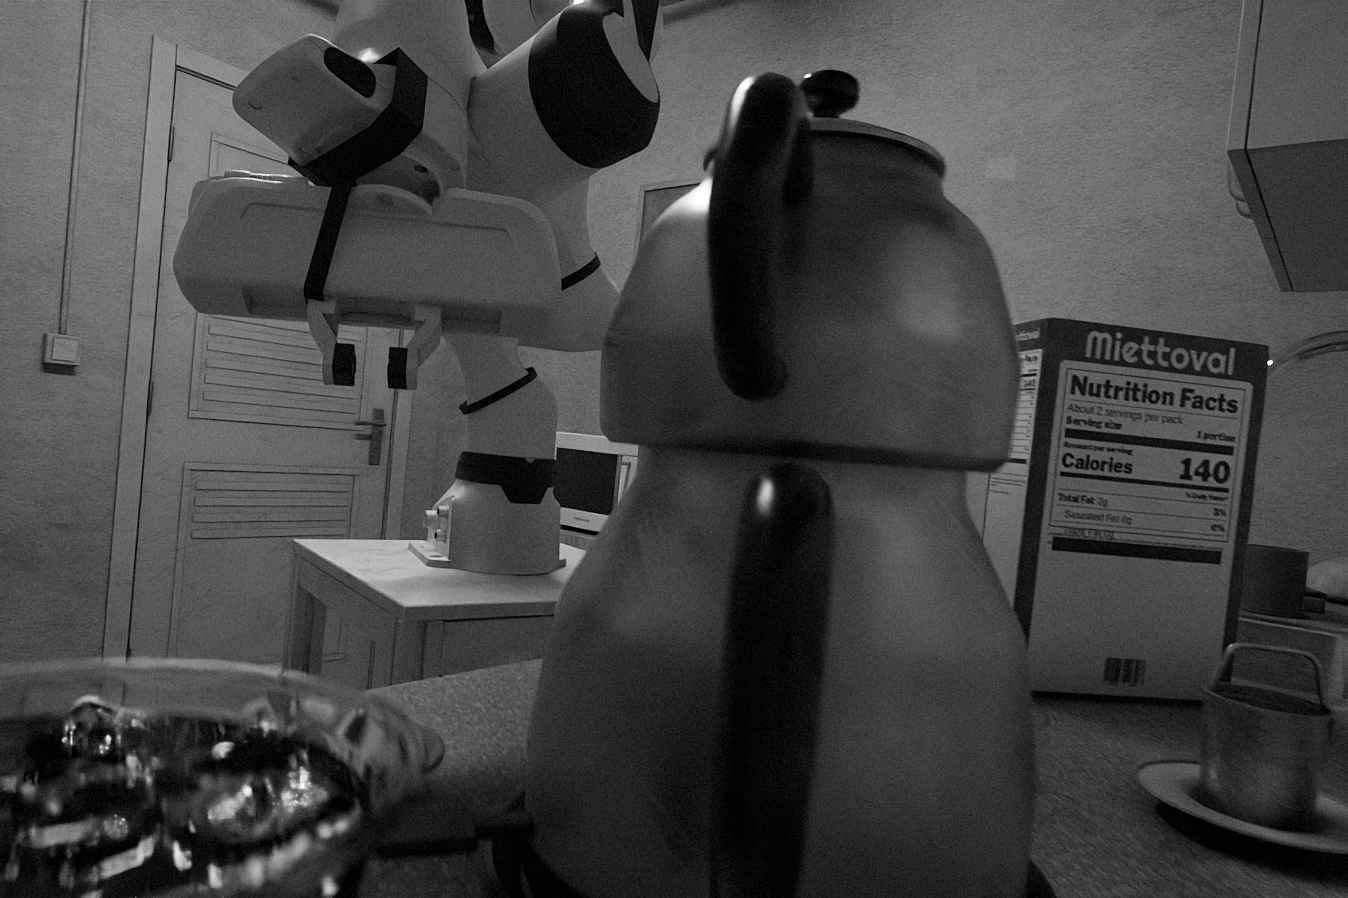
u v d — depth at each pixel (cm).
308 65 45.3
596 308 106.9
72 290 240.6
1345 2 89.8
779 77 21.4
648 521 27.5
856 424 24.3
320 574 103.4
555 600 90.7
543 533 106.6
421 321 47.4
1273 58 93.5
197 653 276.4
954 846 23.9
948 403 25.0
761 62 250.5
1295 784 41.7
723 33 259.4
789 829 17.1
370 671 325.7
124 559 256.1
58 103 234.0
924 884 23.6
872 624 24.1
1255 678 116.4
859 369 24.2
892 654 23.9
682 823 23.5
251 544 286.4
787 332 24.3
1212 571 67.7
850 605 24.3
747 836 17.0
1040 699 65.5
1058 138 198.7
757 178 19.7
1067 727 58.9
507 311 49.1
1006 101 206.4
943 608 25.2
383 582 90.8
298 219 47.9
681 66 269.1
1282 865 40.1
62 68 234.0
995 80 208.2
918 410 24.7
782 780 17.0
